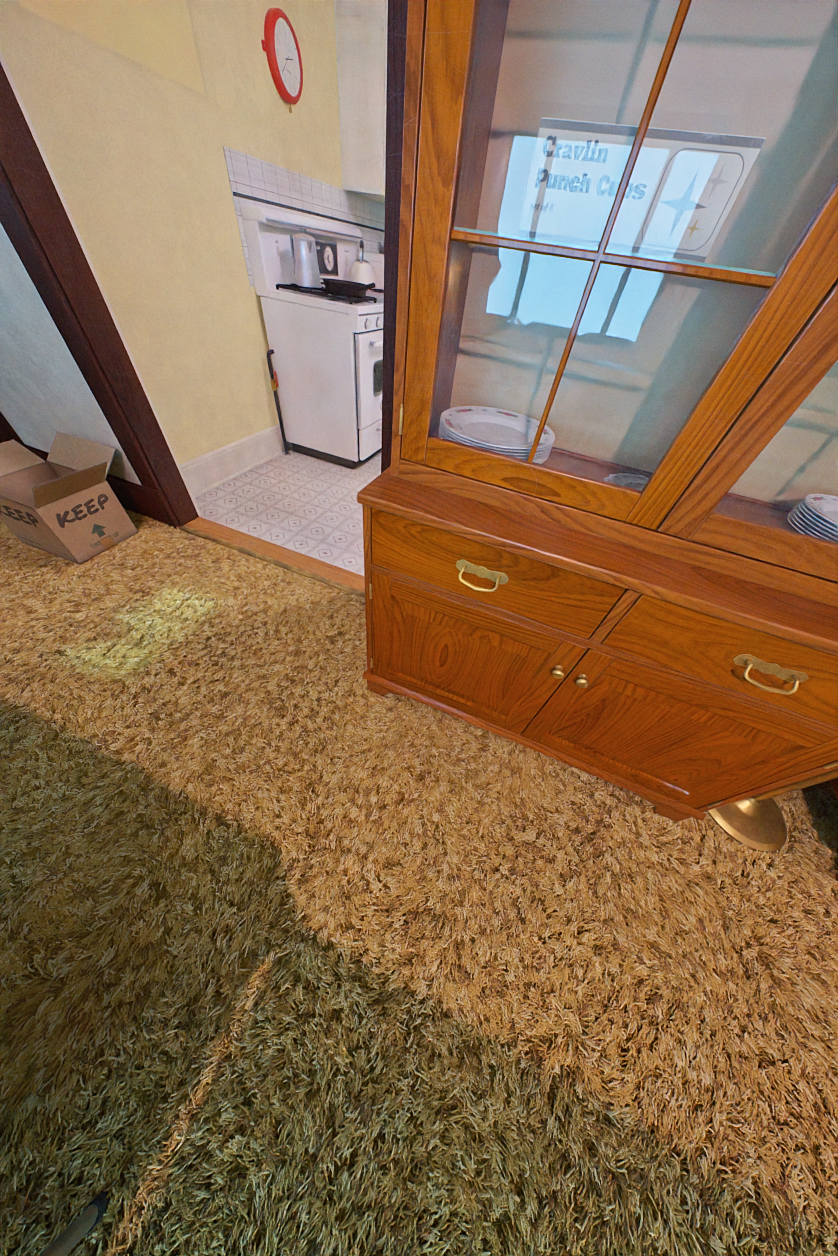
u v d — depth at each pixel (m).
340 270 2.340
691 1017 0.781
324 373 2.085
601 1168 0.636
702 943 0.873
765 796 1.039
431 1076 0.685
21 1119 0.604
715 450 0.506
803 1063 0.755
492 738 1.191
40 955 0.736
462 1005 0.755
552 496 0.637
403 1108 0.659
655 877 0.962
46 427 1.662
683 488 0.550
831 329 0.393
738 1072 0.732
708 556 0.605
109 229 1.307
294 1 1.613
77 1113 0.613
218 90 1.466
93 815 0.920
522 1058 0.713
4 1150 0.584
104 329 1.247
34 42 1.023
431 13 0.354
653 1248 0.591
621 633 0.673
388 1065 0.687
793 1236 0.613
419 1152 0.626
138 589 1.476
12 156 0.945
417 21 0.360
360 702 1.227
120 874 0.843
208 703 1.161
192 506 1.820
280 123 1.744
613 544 0.643
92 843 0.880
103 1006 0.699
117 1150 0.593
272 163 1.776
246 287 1.876
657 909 0.912
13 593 1.393
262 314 2.021
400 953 0.801
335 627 1.454
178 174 1.440
